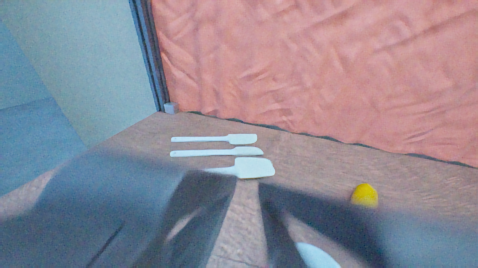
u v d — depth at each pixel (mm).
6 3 581
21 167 1227
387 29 319
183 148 390
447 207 288
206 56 451
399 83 358
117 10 492
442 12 283
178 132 452
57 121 1842
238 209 259
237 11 380
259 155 384
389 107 390
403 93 365
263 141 438
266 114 512
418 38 306
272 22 367
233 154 372
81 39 583
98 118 821
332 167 362
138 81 622
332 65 379
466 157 401
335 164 372
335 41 348
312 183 317
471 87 325
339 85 390
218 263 196
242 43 415
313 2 329
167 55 480
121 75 628
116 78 643
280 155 389
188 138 417
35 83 2263
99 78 666
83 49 605
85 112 821
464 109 353
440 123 379
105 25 529
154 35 439
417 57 326
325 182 322
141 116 730
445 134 389
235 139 423
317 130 471
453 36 294
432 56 318
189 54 474
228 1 366
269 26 372
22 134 1588
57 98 815
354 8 317
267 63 418
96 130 887
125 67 601
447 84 325
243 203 269
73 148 1452
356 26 328
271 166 332
